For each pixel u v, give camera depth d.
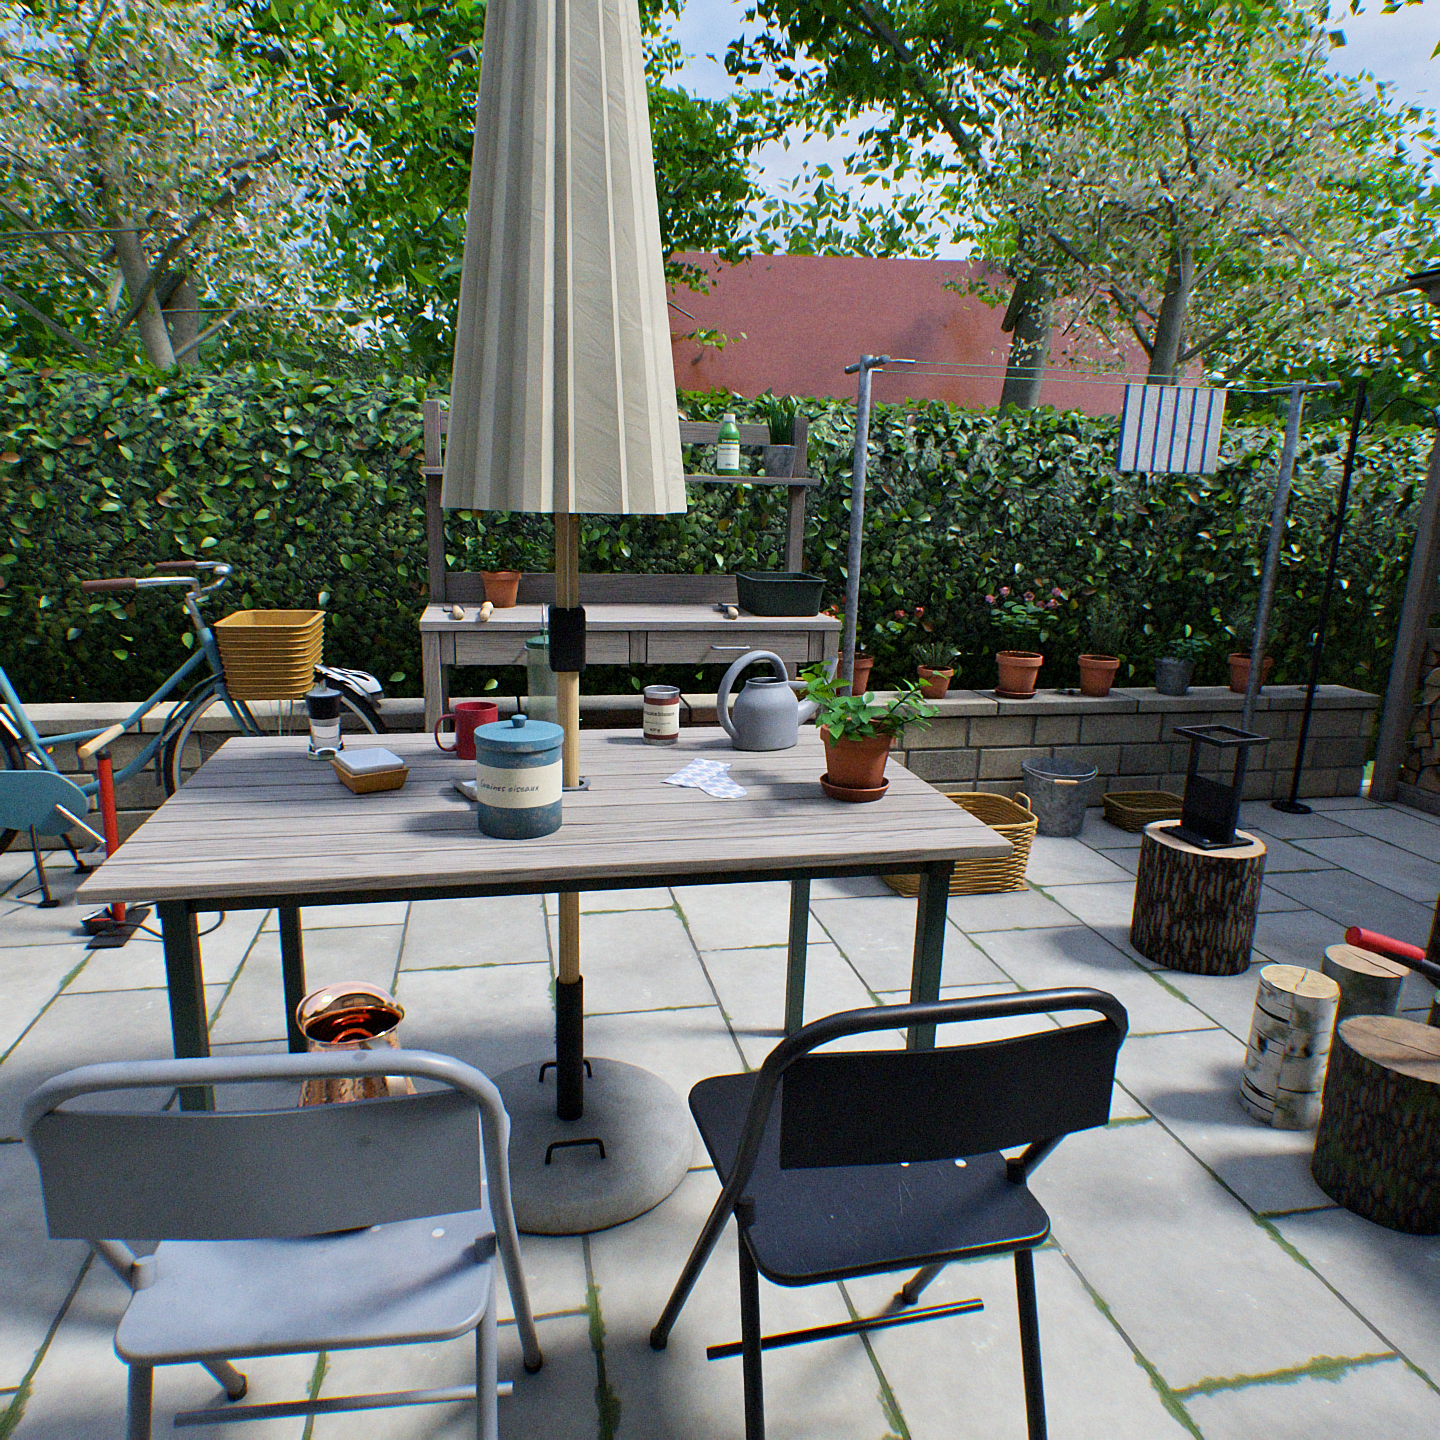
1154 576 4.651
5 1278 1.608
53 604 3.693
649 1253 1.699
